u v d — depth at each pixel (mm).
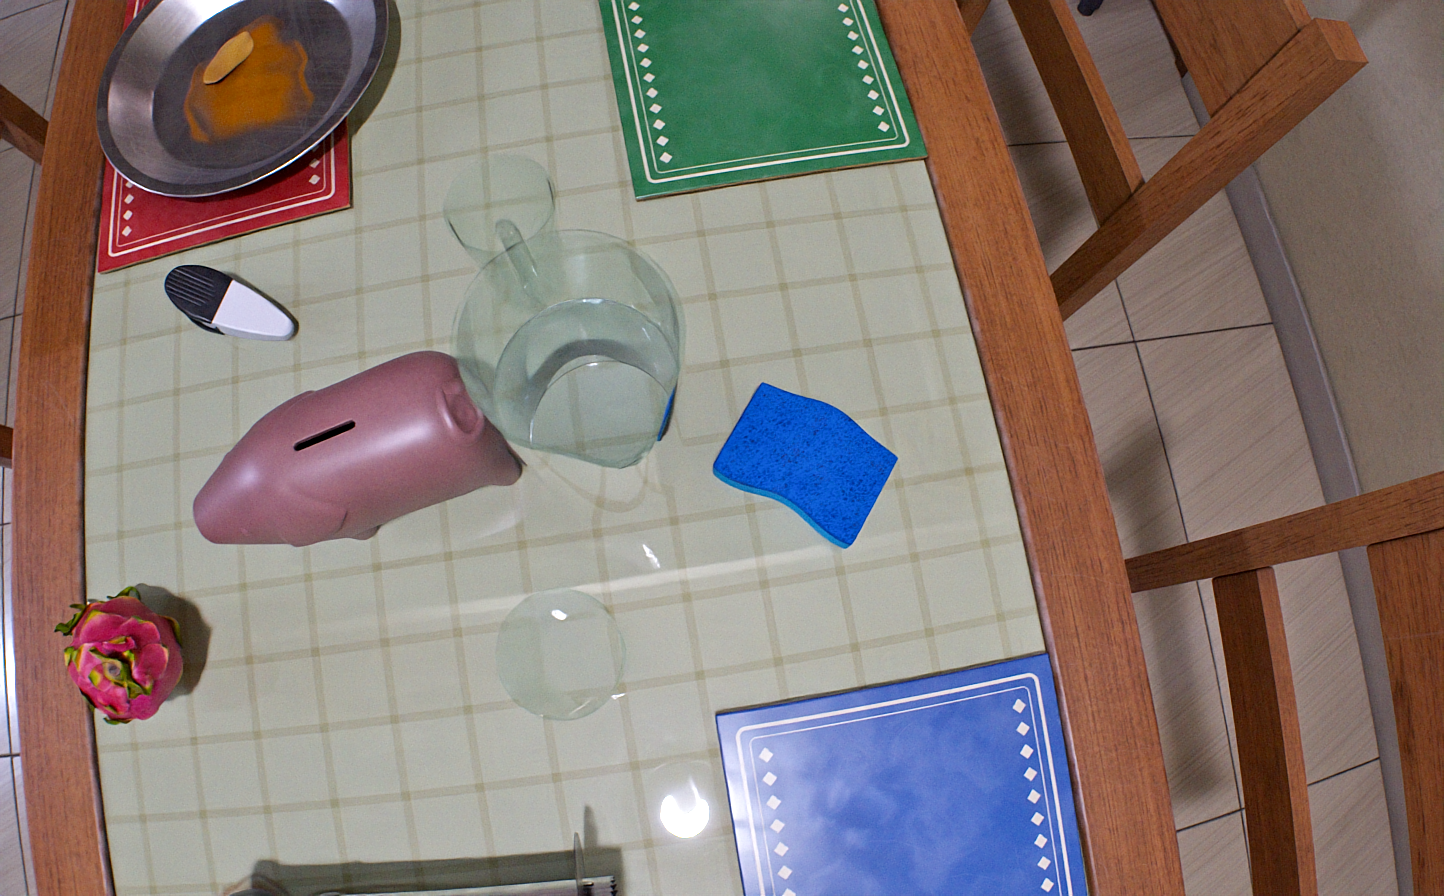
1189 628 1309
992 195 625
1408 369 1142
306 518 453
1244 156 582
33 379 559
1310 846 589
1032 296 607
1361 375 1249
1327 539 551
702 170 612
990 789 522
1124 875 516
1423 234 1062
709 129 621
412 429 452
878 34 649
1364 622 1293
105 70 587
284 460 443
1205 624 1313
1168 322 1432
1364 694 1294
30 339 566
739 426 547
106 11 641
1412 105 1025
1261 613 635
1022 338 599
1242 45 545
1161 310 1437
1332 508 545
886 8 663
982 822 517
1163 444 1383
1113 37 1578
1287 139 1313
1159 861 519
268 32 627
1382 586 509
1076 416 587
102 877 481
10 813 1142
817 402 553
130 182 594
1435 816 457
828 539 553
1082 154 772
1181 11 596
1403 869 1202
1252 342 1434
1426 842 463
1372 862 1225
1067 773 526
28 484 540
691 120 622
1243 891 1211
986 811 519
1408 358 1138
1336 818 1242
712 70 634
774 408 550
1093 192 769
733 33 643
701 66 634
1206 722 1275
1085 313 1427
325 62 624
